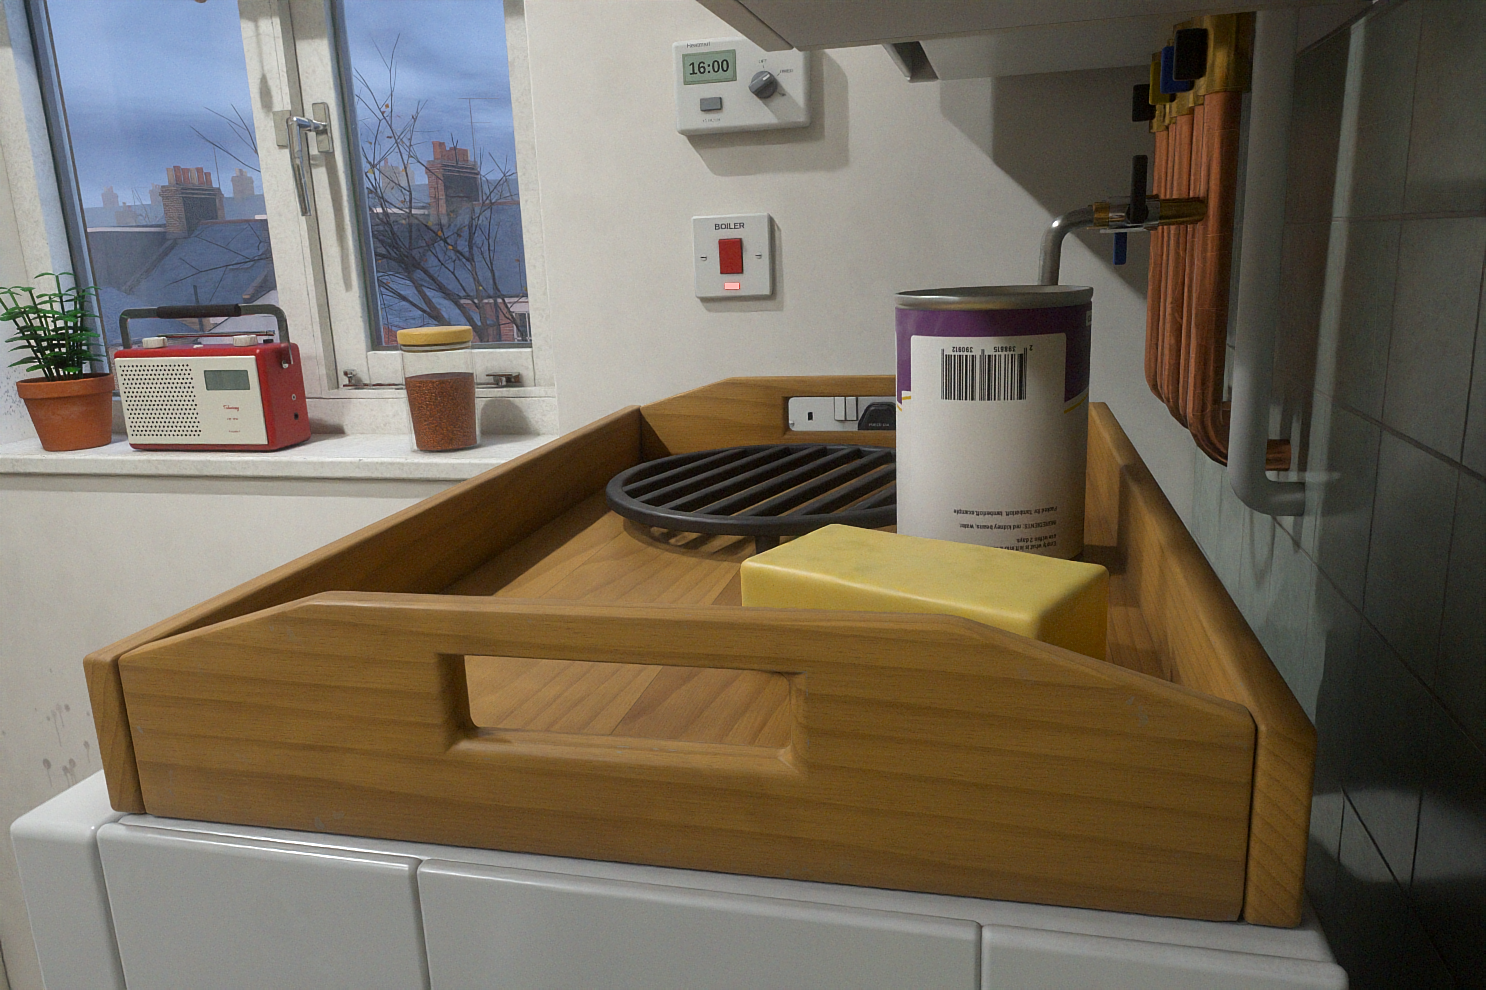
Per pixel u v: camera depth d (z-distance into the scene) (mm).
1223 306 688
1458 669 431
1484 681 407
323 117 1414
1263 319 645
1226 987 209
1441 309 455
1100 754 217
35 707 1550
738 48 1065
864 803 232
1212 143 668
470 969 256
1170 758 214
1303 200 680
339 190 1441
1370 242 549
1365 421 551
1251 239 639
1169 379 829
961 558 324
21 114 1507
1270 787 210
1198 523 1043
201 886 271
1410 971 476
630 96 1129
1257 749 210
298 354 1404
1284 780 209
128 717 275
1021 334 382
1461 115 439
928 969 225
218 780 272
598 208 1166
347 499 1334
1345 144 594
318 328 1469
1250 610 809
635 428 661
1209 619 266
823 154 1094
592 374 1213
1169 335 823
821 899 235
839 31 573
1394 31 519
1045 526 401
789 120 1069
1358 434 562
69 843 281
